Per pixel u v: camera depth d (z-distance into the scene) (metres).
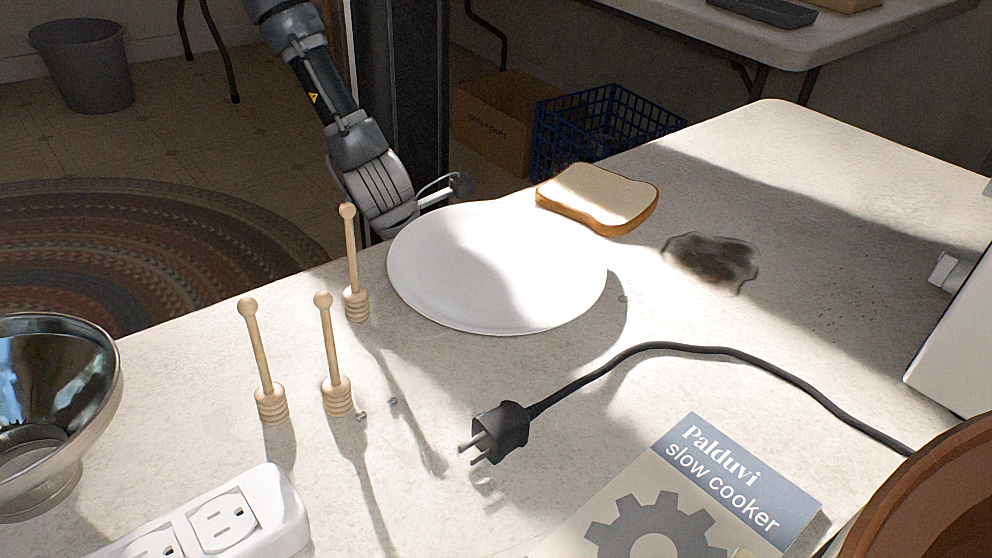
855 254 0.663
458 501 0.421
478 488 0.430
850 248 0.671
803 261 0.649
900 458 0.469
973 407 0.466
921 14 1.348
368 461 0.441
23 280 1.670
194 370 0.496
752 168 0.795
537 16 2.709
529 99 2.461
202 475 0.427
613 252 0.644
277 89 2.667
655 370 0.522
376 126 0.785
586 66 2.593
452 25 3.172
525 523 0.412
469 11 2.605
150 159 2.179
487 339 0.539
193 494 0.416
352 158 0.774
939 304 0.608
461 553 0.395
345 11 0.866
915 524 0.224
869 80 1.800
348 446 0.450
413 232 0.623
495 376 0.507
